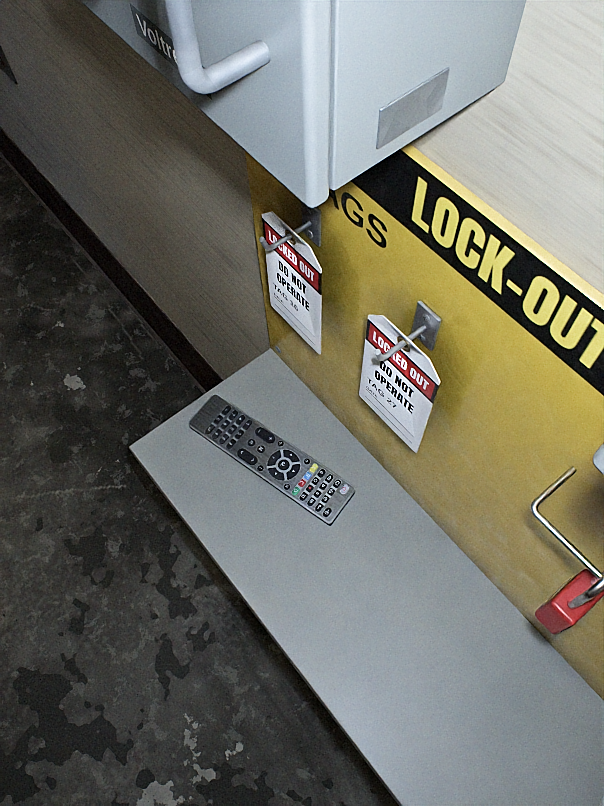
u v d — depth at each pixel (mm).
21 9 872
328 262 567
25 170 1582
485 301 421
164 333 1384
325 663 675
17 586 1219
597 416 399
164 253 1021
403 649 679
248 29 242
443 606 697
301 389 818
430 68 274
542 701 654
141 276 1258
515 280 386
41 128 1197
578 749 634
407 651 678
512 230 368
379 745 641
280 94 251
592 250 337
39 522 1272
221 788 1064
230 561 725
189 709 1118
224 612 1187
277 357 839
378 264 501
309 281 561
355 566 718
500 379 460
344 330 625
